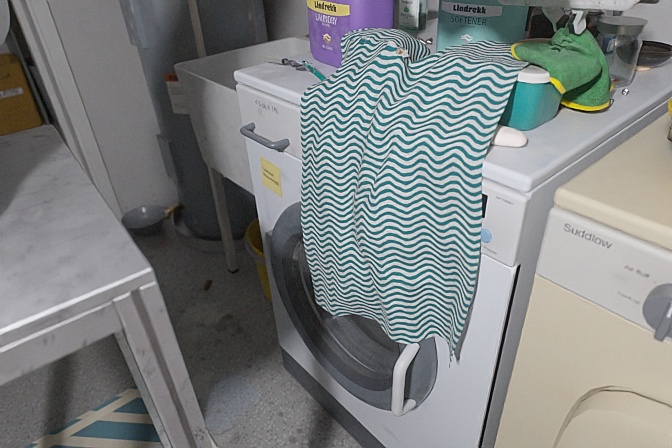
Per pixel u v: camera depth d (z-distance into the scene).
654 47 0.896
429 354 0.829
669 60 0.924
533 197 0.589
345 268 0.853
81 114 1.994
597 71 0.631
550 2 0.630
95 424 1.415
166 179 2.384
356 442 1.337
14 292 0.418
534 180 0.572
